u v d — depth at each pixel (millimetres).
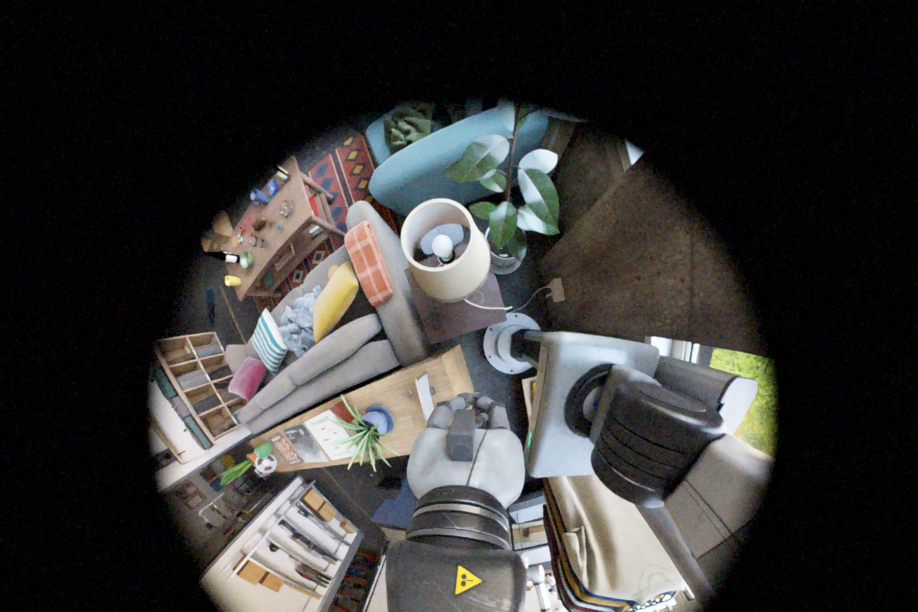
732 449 63
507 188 398
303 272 1085
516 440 126
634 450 128
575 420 260
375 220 564
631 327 447
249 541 1447
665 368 192
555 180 634
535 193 334
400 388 702
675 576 247
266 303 1215
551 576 1404
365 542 3823
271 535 1788
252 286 844
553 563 791
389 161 403
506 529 80
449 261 438
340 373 713
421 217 327
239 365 1013
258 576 1226
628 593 281
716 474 68
